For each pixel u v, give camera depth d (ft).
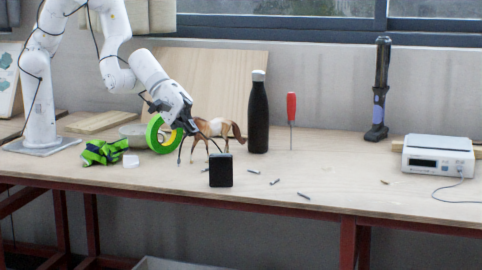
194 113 7.218
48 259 8.562
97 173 5.945
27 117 6.397
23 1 8.196
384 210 5.053
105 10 6.074
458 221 4.870
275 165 6.131
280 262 8.118
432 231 5.056
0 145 7.211
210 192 5.457
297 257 8.025
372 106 7.206
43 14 6.364
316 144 6.786
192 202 5.647
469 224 4.851
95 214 8.506
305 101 7.428
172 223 8.447
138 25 7.132
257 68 7.130
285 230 7.971
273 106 7.564
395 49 6.956
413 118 7.104
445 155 5.755
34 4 8.159
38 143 6.637
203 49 7.364
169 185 5.627
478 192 5.413
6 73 8.035
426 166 5.814
